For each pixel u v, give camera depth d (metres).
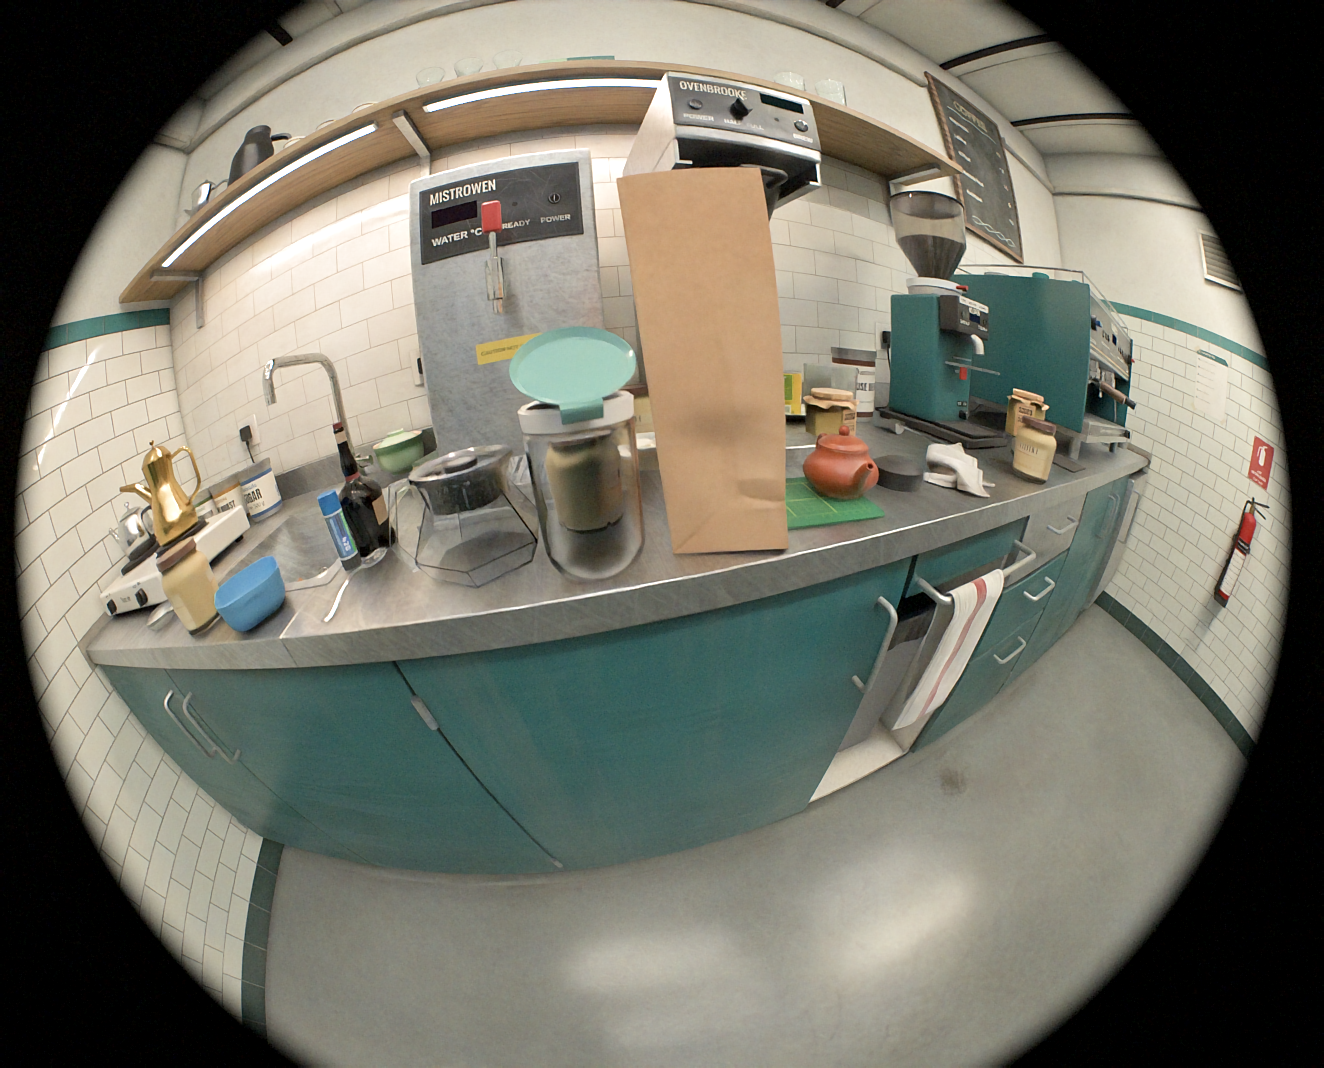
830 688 0.476
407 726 0.347
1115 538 0.779
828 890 0.600
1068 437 0.837
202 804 0.321
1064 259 0.839
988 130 0.507
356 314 0.620
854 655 0.455
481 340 0.474
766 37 0.398
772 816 0.695
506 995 0.377
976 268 0.854
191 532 0.364
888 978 0.326
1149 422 0.676
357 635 0.270
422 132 0.386
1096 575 0.891
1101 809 0.378
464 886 0.642
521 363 0.251
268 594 0.267
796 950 0.474
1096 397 0.747
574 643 0.339
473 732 0.368
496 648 0.306
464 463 0.311
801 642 0.411
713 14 0.341
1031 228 0.774
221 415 0.571
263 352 0.561
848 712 0.529
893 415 0.820
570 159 0.370
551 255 0.441
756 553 0.338
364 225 0.520
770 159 0.348
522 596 0.305
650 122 0.348
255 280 0.458
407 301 0.648
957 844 0.582
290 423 0.671
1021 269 0.869
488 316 0.461
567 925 0.581
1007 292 0.616
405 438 0.688
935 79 0.402
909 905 0.487
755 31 0.384
